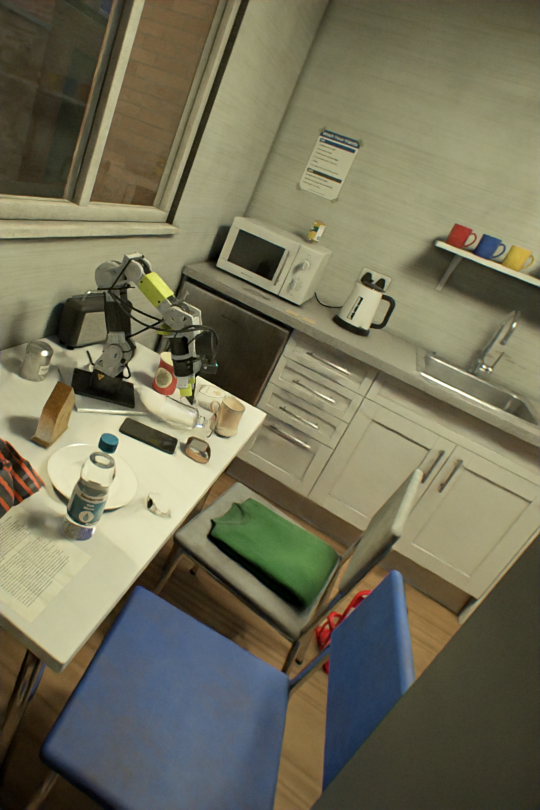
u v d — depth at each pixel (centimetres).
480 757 18.8
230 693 104.1
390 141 241.3
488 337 241.3
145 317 225.1
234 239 244.1
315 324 221.4
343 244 260.8
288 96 251.9
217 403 153.0
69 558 87.0
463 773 19.3
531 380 237.5
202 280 233.2
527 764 16.4
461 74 223.8
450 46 223.3
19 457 98.4
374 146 244.8
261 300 226.1
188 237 224.9
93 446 114.6
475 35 218.7
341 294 266.7
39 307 150.0
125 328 132.7
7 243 125.0
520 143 220.0
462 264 239.4
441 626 214.3
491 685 20.3
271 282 240.8
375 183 248.1
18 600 76.7
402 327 257.1
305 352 224.3
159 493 111.1
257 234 238.7
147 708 95.7
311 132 255.7
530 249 226.7
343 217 258.0
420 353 242.2
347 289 264.9
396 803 22.6
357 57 239.7
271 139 260.0
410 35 228.8
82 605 79.8
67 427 119.7
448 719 22.0
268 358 227.5
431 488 212.5
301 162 261.0
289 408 233.3
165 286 128.7
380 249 253.7
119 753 87.3
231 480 257.2
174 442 129.9
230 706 101.6
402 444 214.5
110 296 129.3
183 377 130.2
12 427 113.8
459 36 221.2
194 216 219.6
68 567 85.3
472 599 219.3
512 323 214.3
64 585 81.9
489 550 208.5
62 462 107.2
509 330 214.2
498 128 222.2
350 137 248.5
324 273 268.2
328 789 30.5
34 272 140.0
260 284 243.3
